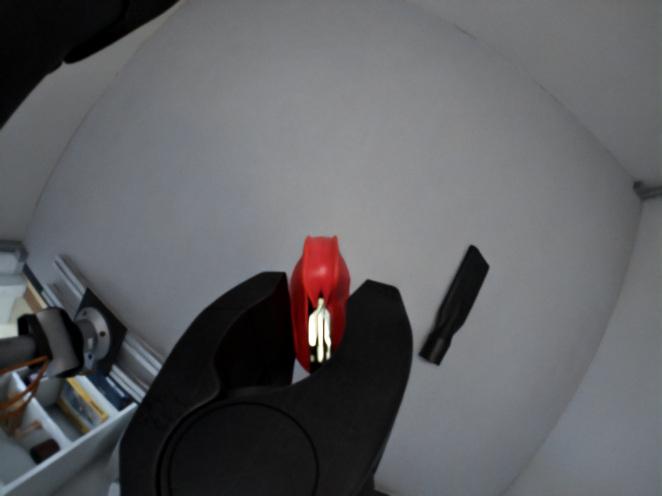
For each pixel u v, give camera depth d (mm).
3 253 414
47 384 775
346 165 480
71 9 71
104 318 419
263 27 507
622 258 465
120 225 475
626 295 434
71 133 485
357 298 114
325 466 52
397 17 508
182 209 476
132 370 451
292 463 53
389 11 510
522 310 459
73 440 819
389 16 509
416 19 508
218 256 470
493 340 456
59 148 474
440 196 476
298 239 471
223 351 89
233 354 97
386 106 489
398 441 443
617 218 472
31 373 733
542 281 463
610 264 464
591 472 290
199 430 59
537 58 439
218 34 507
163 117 491
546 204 474
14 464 524
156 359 430
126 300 464
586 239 469
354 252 469
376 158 481
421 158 481
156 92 497
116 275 468
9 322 1325
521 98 493
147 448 52
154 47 508
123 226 475
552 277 463
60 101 409
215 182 479
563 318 457
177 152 485
